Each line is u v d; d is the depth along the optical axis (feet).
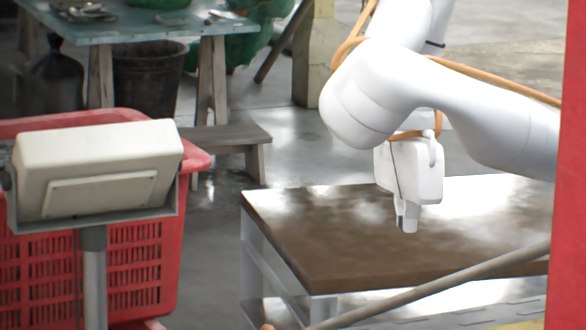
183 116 19.699
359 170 17.770
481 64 23.153
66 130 7.803
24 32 20.504
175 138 8.000
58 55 17.405
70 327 9.267
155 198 8.246
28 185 7.716
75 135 7.802
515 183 12.674
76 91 17.140
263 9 19.272
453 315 7.652
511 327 7.193
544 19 26.652
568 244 3.516
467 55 23.697
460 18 26.415
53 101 17.069
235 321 13.366
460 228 11.547
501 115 5.721
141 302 9.508
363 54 5.382
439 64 5.662
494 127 5.699
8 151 9.597
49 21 17.514
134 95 18.526
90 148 7.783
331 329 6.390
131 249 9.322
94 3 18.147
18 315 9.073
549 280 3.600
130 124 7.960
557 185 3.534
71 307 9.251
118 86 18.522
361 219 11.658
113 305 9.382
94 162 7.764
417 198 6.203
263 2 19.092
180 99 20.506
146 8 18.324
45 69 17.189
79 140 7.791
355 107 5.405
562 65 23.320
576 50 3.416
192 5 18.590
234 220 15.923
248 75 21.923
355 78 5.389
